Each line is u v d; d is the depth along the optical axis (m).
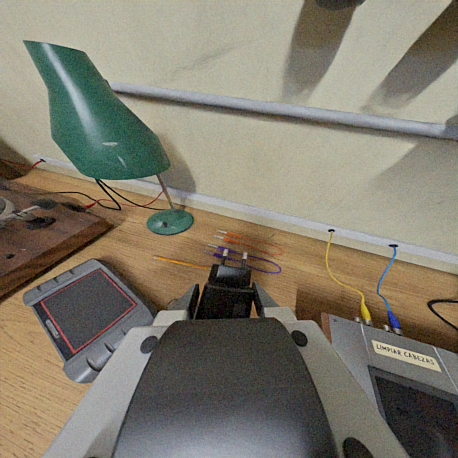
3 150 0.571
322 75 0.169
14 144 0.507
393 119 0.174
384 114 0.181
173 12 0.162
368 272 0.370
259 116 0.221
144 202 0.499
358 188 0.272
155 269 0.321
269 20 0.148
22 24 0.211
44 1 0.185
